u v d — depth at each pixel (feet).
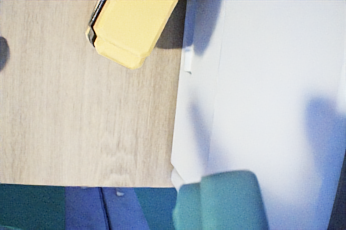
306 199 0.503
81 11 1.051
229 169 0.754
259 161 0.639
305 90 0.520
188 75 1.032
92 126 1.126
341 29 0.446
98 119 1.125
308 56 0.515
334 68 0.459
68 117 1.104
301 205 0.513
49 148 1.110
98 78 1.101
